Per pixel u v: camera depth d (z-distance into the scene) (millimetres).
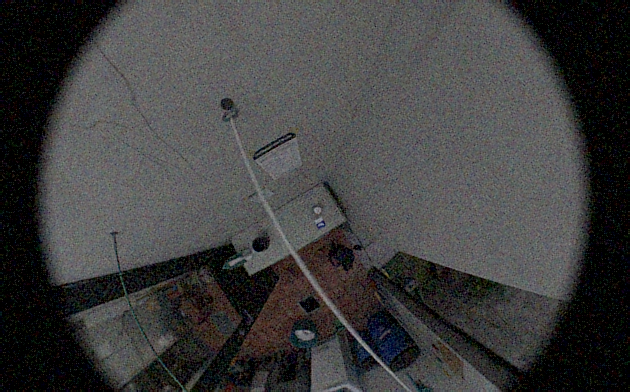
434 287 1314
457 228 176
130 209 99
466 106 76
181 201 215
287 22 60
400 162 279
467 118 84
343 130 403
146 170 96
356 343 1180
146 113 52
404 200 335
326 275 1656
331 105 252
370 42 110
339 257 1325
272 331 1406
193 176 192
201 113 110
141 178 95
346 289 1607
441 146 152
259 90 137
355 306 1540
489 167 80
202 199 275
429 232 275
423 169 220
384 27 80
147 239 187
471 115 76
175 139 108
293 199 984
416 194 276
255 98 147
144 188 109
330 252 1560
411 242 383
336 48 114
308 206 972
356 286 1616
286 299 1561
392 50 108
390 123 236
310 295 1584
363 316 1494
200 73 67
